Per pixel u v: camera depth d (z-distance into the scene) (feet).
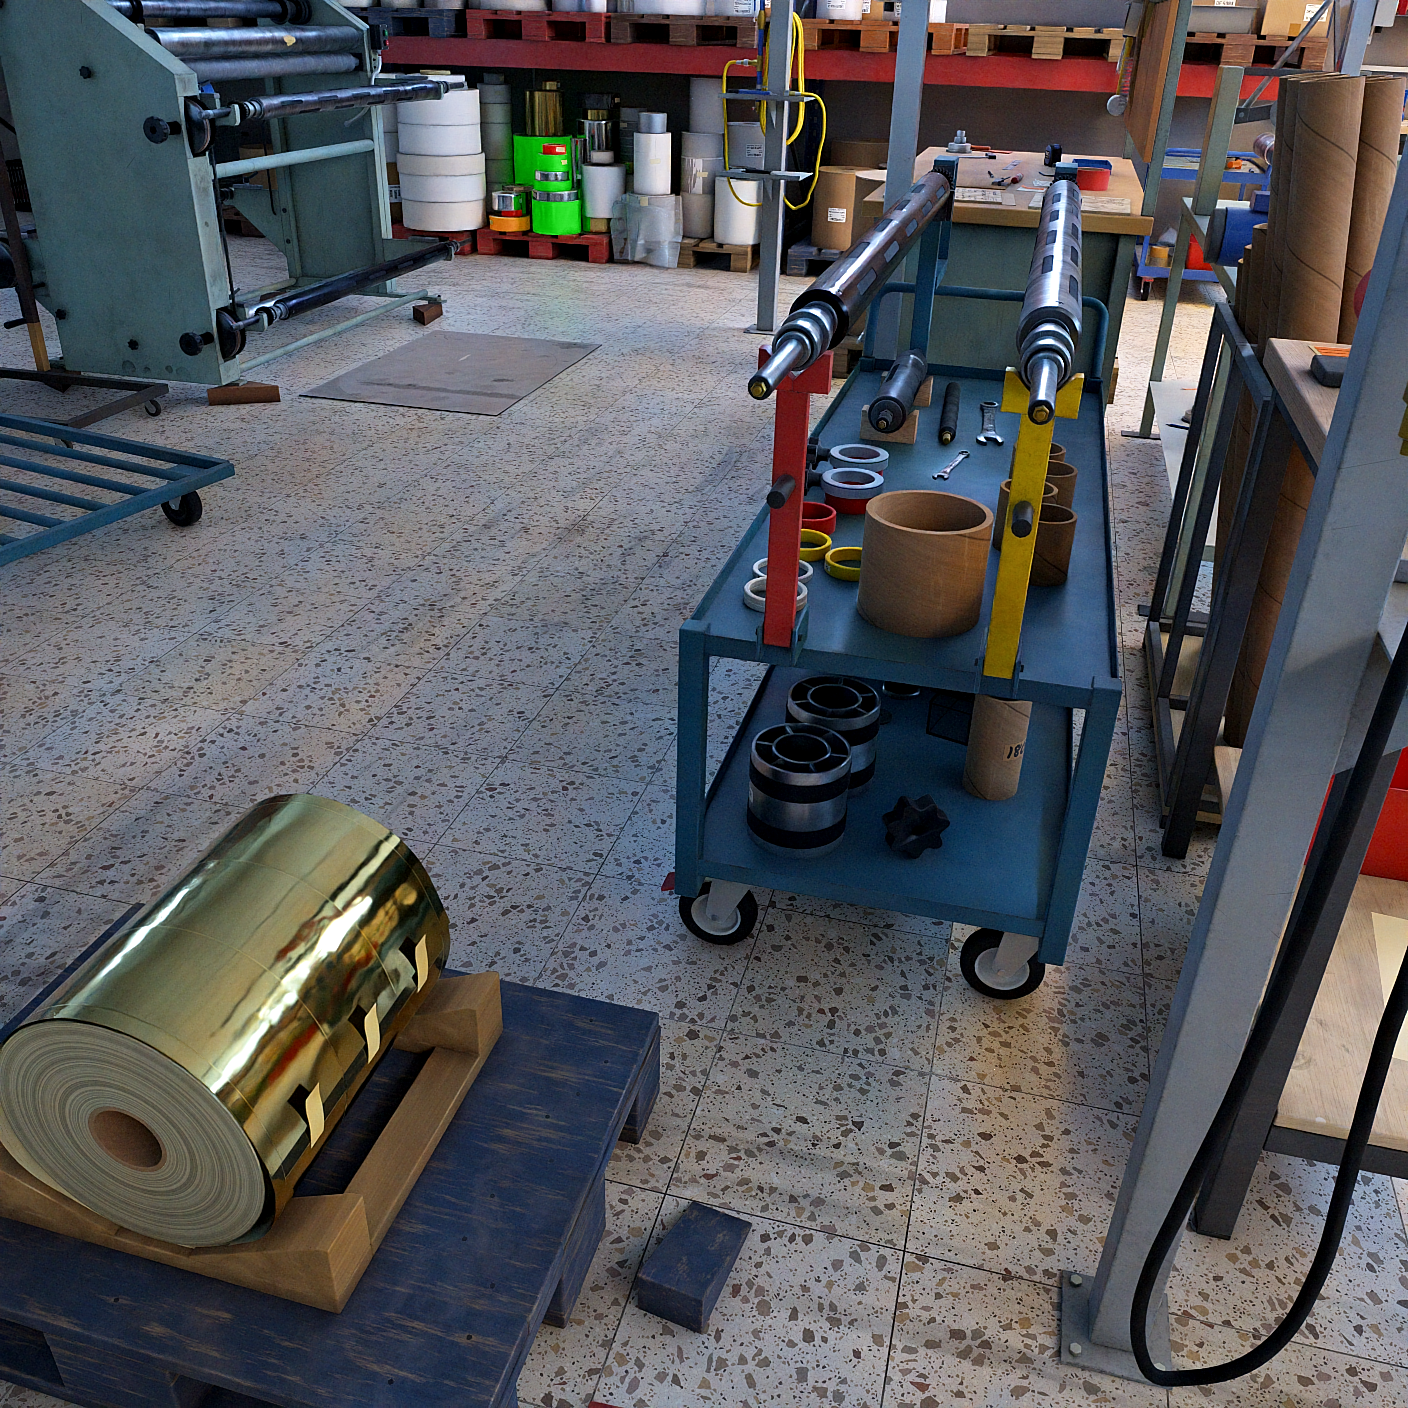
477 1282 4.206
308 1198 4.195
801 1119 5.477
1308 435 4.878
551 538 11.384
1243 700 7.291
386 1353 3.971
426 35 24.175
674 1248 4.731
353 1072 4.345
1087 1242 4.953
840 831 6.106
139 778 7.725
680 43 21.746
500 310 19.861
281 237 19.360
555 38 22.658
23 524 11.379
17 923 6.486
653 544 11.318
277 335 18.038
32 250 14.801
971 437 8.225
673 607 10.137
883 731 7.164
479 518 11.782
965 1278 4.798
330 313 19.392
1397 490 2.923
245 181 19.074
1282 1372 4.481
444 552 11.031
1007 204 10.114
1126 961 6.453
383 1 22.949
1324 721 3.230
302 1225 4.076
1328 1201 5.149
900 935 6.594
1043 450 4.435
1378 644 3.189
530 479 12.788
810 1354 4.508
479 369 16.506
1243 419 7.715
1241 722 7.353
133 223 13.842
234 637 9.464
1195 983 3.707
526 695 8.784
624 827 7.400
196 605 9.946
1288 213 6.086
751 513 12.082
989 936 6.011
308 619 9.771
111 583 10.279
